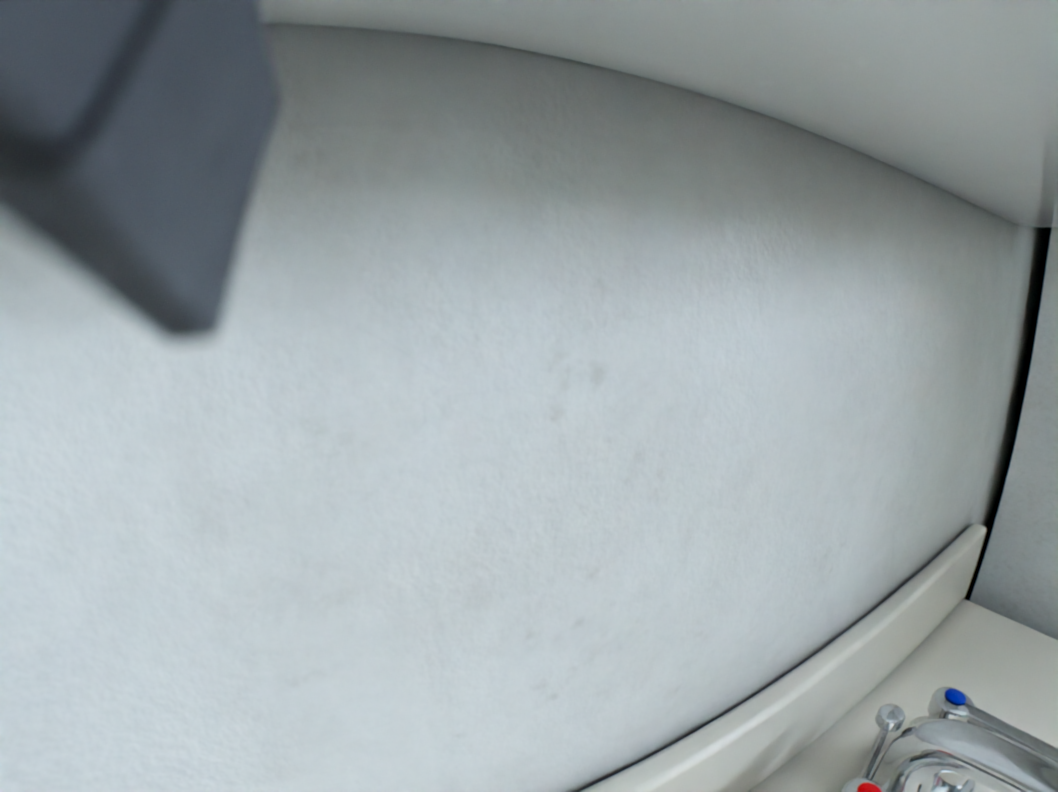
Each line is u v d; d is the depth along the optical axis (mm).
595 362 195
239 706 152
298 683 162
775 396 252
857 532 334
